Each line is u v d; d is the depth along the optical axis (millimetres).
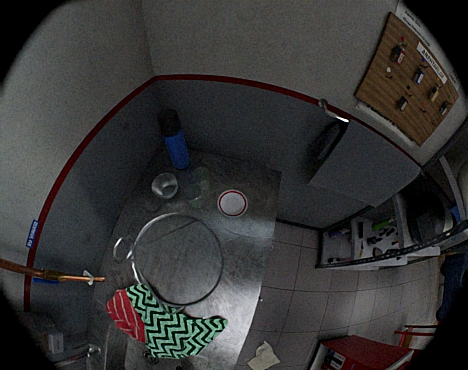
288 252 1299
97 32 133
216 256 457
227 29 277
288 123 528
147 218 506
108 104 313
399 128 302
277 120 533
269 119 540
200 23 265
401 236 414
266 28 253
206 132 693
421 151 289
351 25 144
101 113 302
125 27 199
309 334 854
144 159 598
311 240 1356
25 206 108
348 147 403
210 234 492
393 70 166
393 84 200
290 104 456
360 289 1034
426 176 344
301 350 761
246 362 727
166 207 533
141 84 411
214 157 657
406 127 271
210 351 287
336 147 427
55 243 199
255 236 499
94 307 289
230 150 762
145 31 276
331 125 460
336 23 162
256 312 1014
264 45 303
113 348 235
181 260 442
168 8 209
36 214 142
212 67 405
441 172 247
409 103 201
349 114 388
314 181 602
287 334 881
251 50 327
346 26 155
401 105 222
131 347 323
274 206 557
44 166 160
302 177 776
